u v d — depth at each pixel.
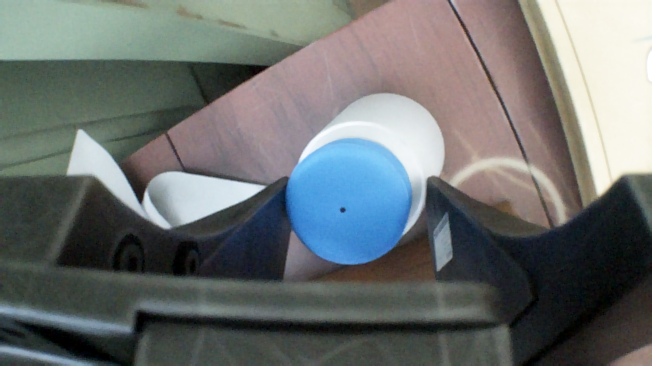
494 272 0.079
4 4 0.112
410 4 0.212
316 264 0.258
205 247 0.077
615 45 0.159
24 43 0.141
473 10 0.204
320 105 0.237
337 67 0.230
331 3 0.671
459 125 0.220
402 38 0.217
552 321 0.055
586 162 0.192
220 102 0.251
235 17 0.267
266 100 0.244
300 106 0.240
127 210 0.050
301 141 0.244
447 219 0.117
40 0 0.121
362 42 0.223
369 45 0.223
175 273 0.064
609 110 0.166
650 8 0.151
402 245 0.237
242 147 0.254
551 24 0.165
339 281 0.230
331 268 0.256
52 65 0.472
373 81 0.226
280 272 0.137
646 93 0.159
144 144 0.580
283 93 0.240
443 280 0.125
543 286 0.059
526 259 0.065
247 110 0.248
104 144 0.507
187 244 0.066
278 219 0.132
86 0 0.140
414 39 0.216
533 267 0.063
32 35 0.139
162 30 0.206
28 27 0.132
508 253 0.073
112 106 0.553
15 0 0.113
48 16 0.133
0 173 0.353
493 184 0.222
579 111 0.170
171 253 0.063
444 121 0.221
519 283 0.066
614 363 0.222
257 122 0.248
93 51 0.185
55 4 0.129
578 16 0.161
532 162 0.213
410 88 0.222
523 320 0.066
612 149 0.169
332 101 0.234
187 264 0.065
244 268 0.098
